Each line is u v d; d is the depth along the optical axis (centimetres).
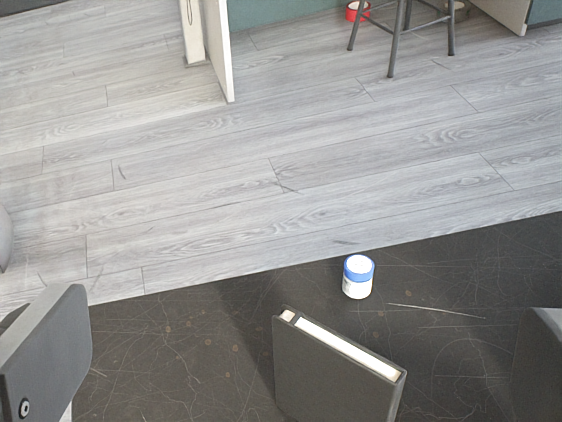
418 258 58.4
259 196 177.7
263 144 196.9
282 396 47.5
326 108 205.1
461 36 222.3
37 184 206.6
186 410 51.2
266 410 49.6
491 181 162.4
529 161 165.1
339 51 232.6
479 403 46.3
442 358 49.9
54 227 186.7
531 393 9.4
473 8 236.4
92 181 201.2
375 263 59.0
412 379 49.0
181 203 182.7
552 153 165.6
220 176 188.8
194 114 219.8
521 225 58.8
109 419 52.0
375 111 197.9
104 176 201.9
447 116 187.9
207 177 189.8
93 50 281.0
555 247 55.9
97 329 60.0
